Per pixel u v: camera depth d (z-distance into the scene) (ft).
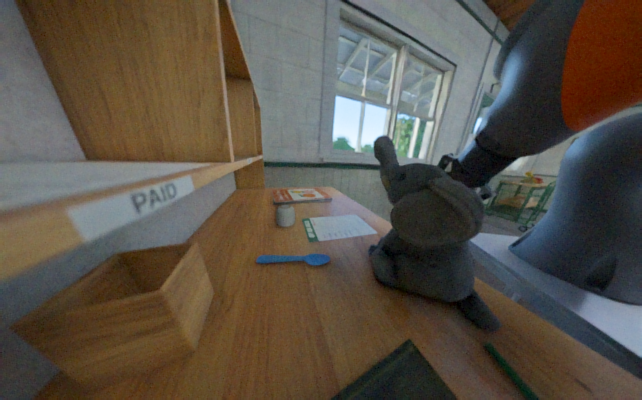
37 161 0.363
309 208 1.880
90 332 0.301
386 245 0.826
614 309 0.828
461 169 0.938
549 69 0.424
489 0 4.248
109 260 0.426
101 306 0.297
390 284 0.747
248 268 0.840
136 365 0.374
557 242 1.124
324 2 2.917
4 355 0.291
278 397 0.378
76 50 0.389
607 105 0.390
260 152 2.488
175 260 0.542
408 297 0.721
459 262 0.581
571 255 1.045
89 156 0.473
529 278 1.078
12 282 0.312
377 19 3.452
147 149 0.529
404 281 0.693
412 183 0.691
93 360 0.321
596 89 0.376
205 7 0.460
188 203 1.092
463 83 5.196
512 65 0.523
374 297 0.715
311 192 2.488
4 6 0.311
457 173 0.951
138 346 0.360
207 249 0.963
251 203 1.903
